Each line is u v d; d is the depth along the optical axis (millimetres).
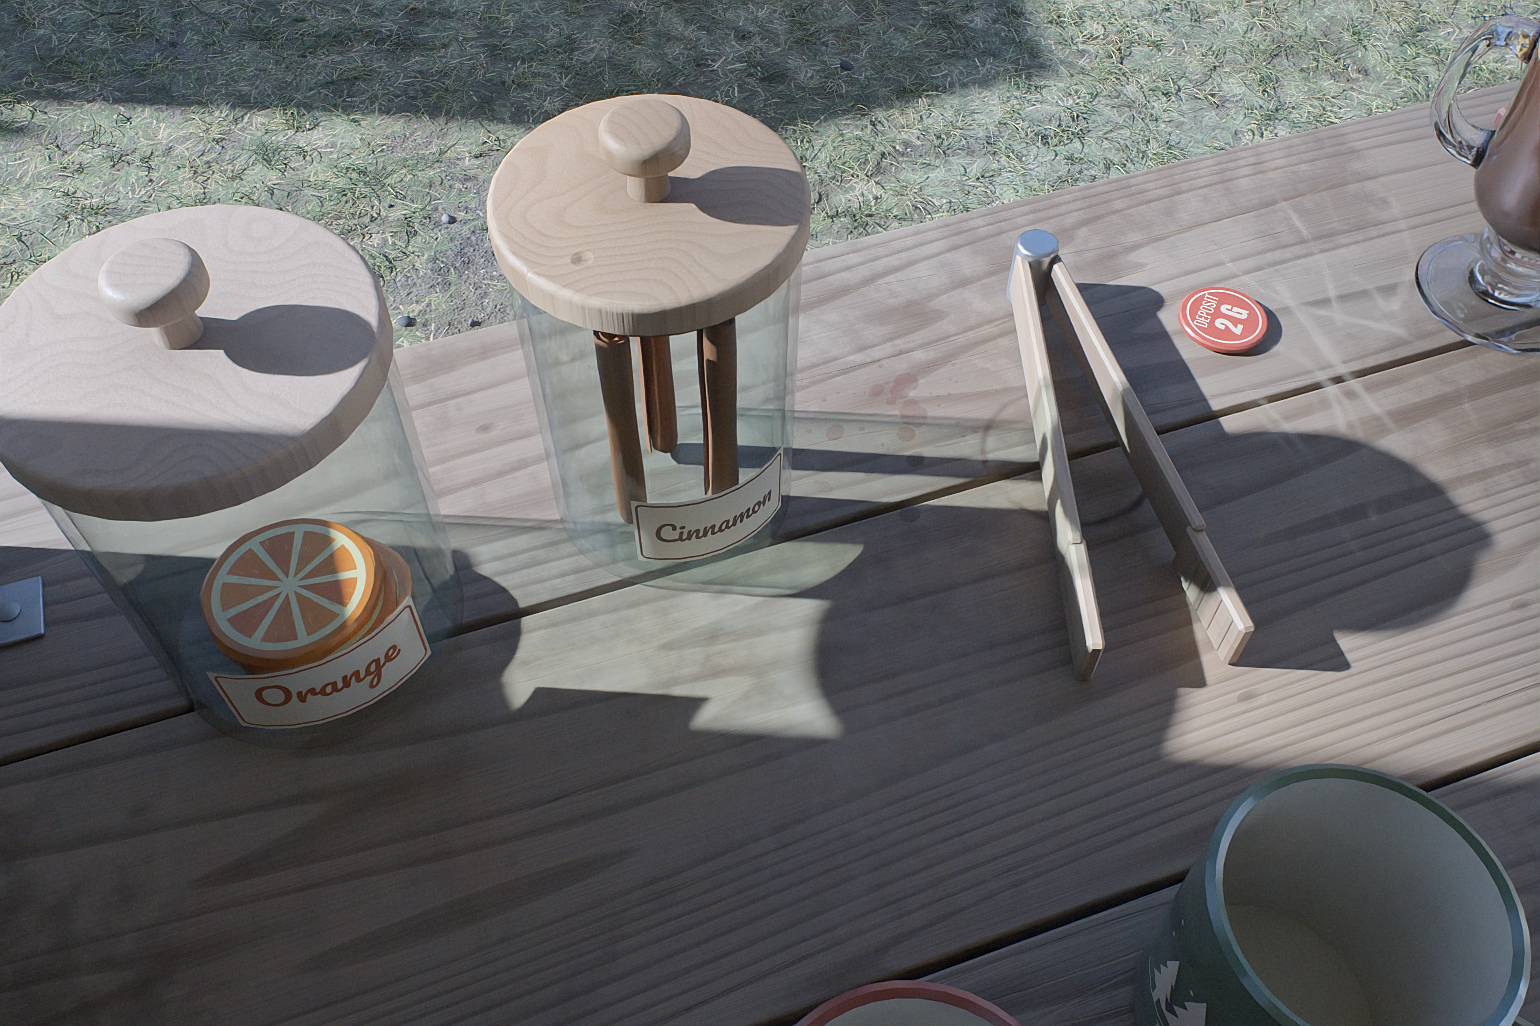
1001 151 2037
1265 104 2112
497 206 395
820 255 596
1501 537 510
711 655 476
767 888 426
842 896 425
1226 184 628
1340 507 518
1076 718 463
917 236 604
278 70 2132
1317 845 380
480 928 417
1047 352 564
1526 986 319
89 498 334
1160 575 498
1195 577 483
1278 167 636
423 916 419
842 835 437
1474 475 528
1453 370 560
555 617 484
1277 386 554
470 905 421
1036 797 445
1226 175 632
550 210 393
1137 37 2212
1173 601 491
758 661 474
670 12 2237
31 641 475
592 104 423
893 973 411
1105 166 2020
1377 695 469
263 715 428
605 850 433
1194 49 2195
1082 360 548
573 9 2229
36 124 2046
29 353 358
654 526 458
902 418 541
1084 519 513
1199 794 447
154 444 340
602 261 381
